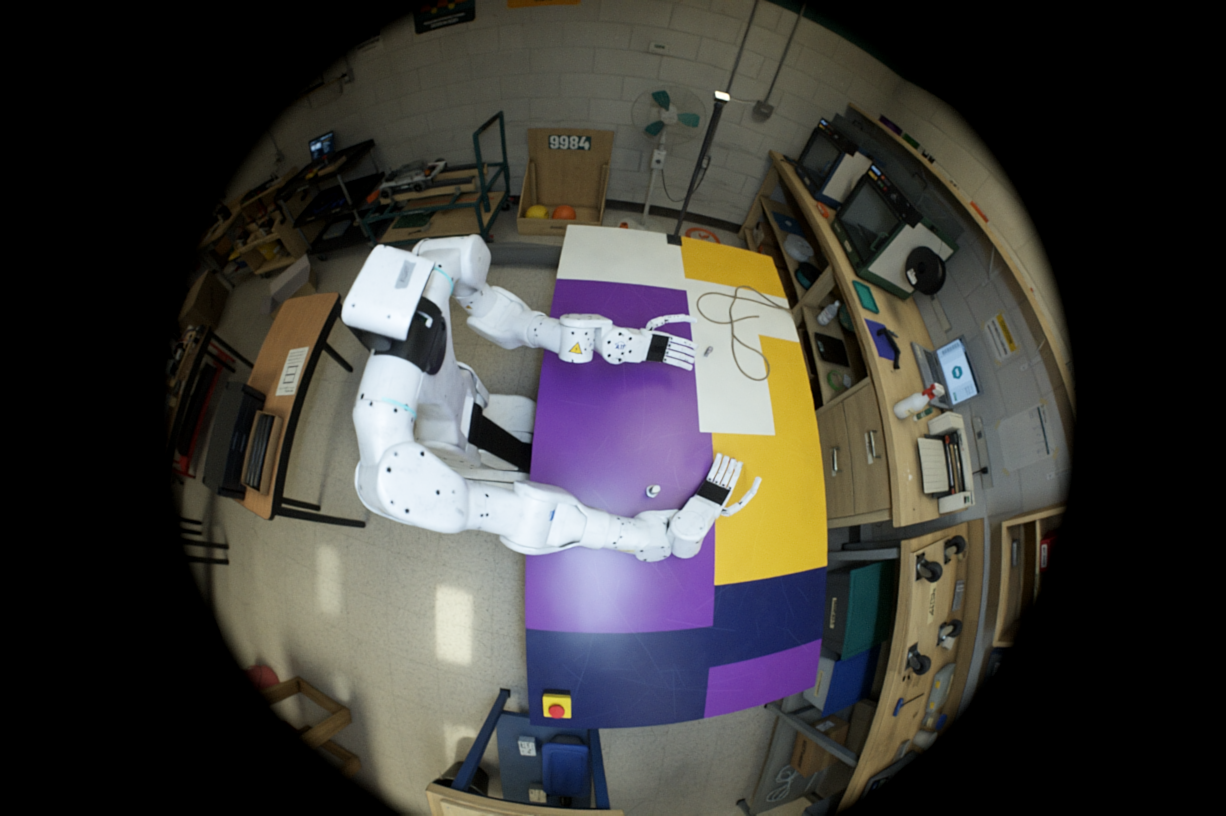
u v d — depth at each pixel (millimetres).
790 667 685
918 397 754
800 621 744
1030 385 493
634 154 1805
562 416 888
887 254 922
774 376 1018
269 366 805
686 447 898
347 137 1194
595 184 2054
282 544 1133
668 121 1286
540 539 560
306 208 1438
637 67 1130
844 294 1158
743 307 1107
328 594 1117
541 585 728
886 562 1092
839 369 1394
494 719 837
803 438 953
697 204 2193
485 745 651
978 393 762
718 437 919
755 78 1067
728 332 1055
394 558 1293
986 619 478
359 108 1002
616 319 1017
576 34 892
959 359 865
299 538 1185
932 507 760
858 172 1019
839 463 1145
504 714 937
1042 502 382
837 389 1331
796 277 1584
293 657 853
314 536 1218
